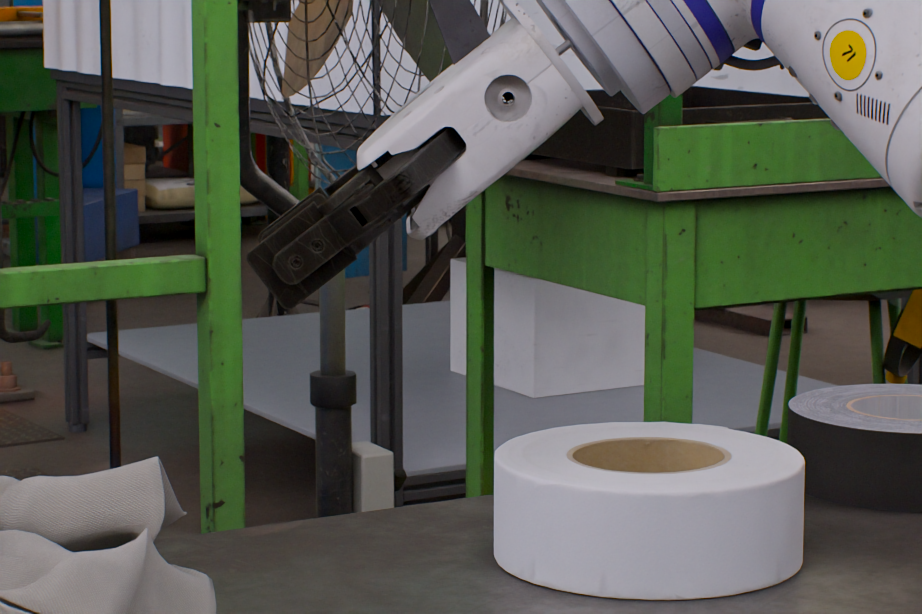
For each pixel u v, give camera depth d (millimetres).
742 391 4859
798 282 2952
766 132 2875
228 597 1093
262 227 9432
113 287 2484
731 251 2893
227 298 2547
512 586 1111
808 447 1287
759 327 6911
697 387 4902
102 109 2541
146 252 8691
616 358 4877
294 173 9086
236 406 2571
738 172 2863
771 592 1101
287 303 1024
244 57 2856
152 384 6141
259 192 2894
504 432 4459
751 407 4695
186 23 4663
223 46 2501
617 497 1082
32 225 6848
